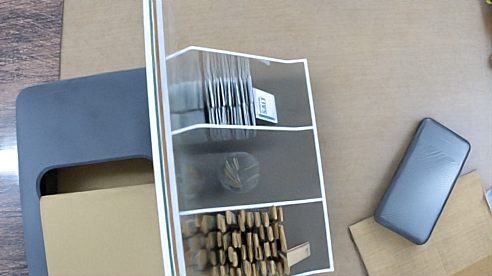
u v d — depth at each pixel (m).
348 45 0.563
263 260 0.444
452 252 0.525
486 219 0.529
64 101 0.402
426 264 0.523
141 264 0.383
